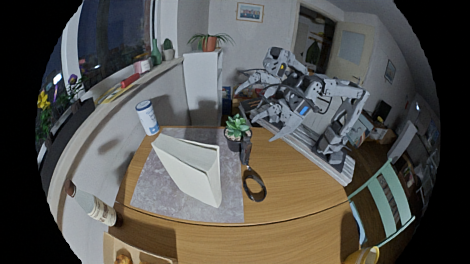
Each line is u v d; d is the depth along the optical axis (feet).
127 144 1.139
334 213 0.790
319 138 1.367
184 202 0.872
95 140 0.625
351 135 5.253
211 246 0.634
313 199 0.933
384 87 3.701
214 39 2.491
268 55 0.914
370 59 2.981
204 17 3.677
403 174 1.751
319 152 1.185
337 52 4.826
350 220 0.686
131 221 0.614
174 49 2.236
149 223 0.662
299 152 1.383
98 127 0.666
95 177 0.567
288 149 1.412
